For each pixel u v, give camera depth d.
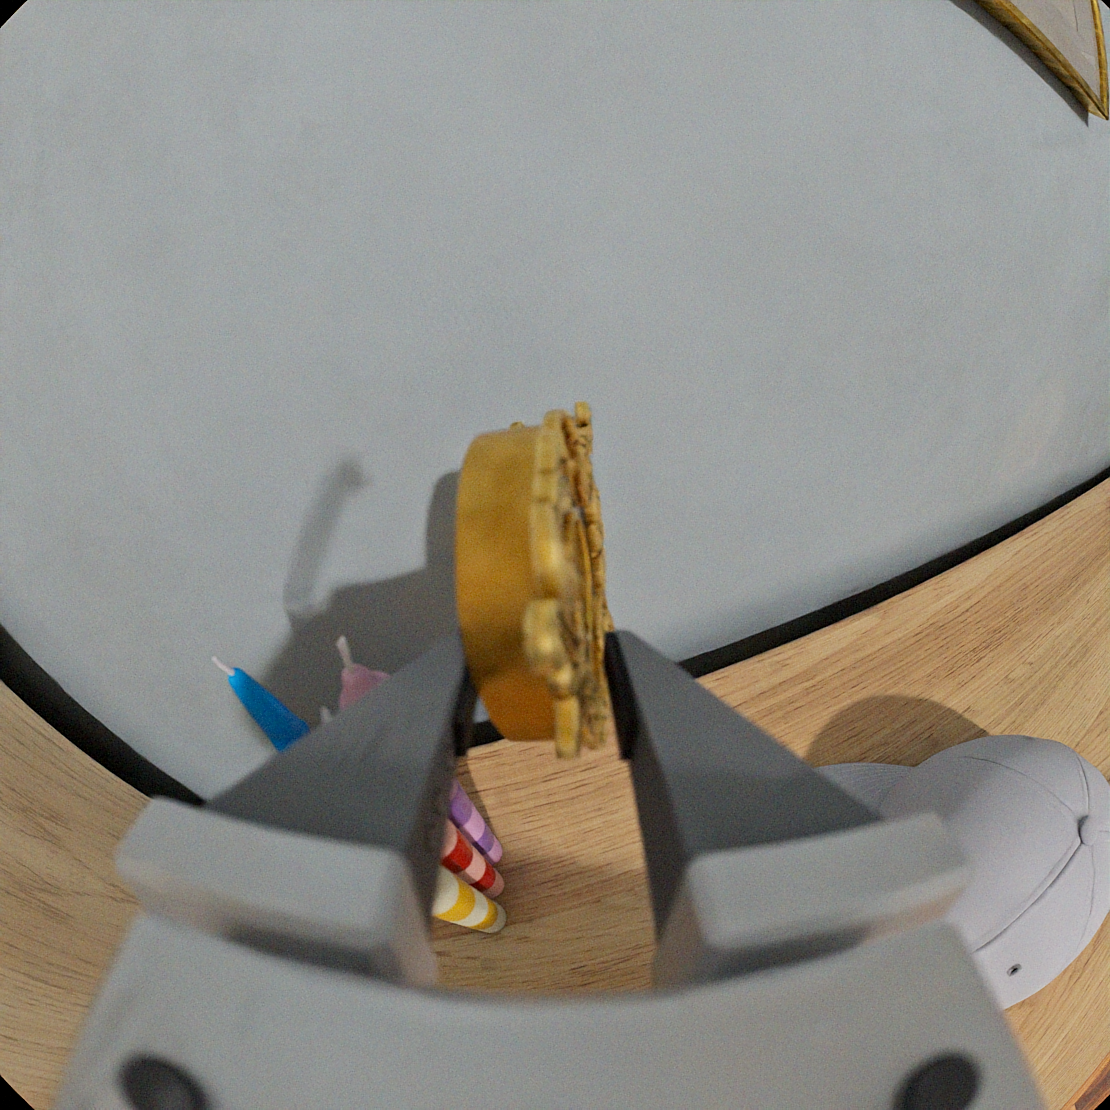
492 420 0.200
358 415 0.180
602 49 0.110
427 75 0.104
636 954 0.220
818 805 0.052
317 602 0.235
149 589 0.193
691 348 0.204
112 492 0.156
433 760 0.061
